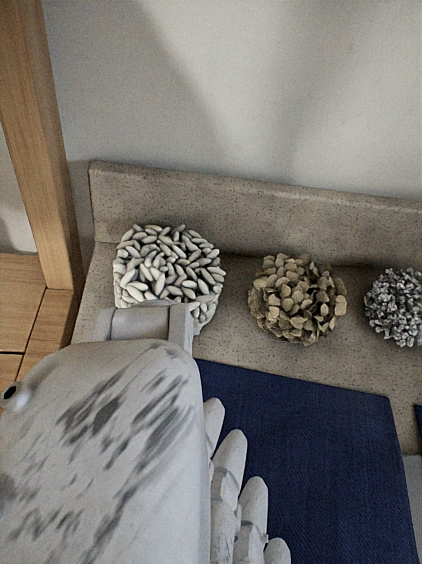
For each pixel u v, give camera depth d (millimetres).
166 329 58
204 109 328
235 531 128
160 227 349
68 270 398
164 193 354
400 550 264
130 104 324
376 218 380
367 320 395
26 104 261
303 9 272
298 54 295
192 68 302
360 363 361
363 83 312
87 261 479
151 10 272
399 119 336
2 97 257
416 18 276
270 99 322
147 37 285
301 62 299
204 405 159
